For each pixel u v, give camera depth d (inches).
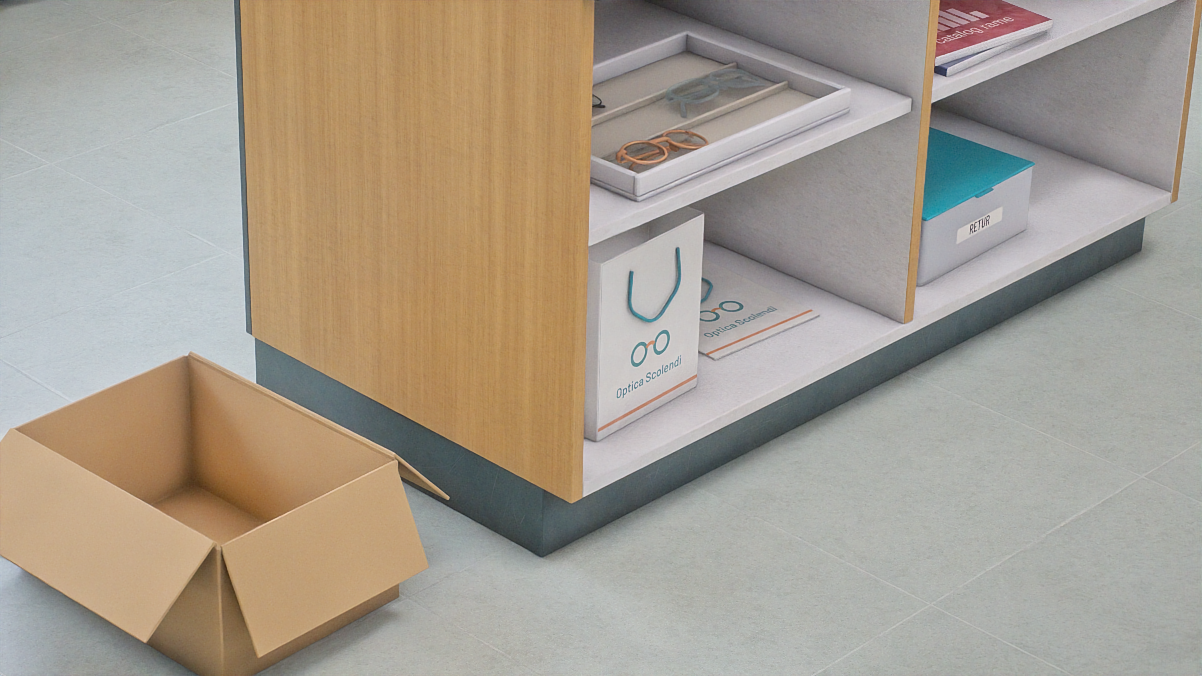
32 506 115.08
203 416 125.13
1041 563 123.49
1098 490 129.25
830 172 134.52
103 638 116.45
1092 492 129.07
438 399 124.36
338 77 122.11
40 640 116.20
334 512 114.24
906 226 132.16
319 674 114.53
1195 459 132.03
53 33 176.61
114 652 115.56
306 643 116.17
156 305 143.53
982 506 127.72
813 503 127.60
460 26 115.31
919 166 130.63
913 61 128.63
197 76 170.86
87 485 114.43
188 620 113.35
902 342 137.96
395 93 119.68
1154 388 138.20
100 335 140.46
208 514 125.14
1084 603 120.68
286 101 125.31
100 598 111.12
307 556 113.13
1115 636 118.45
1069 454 132.16
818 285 137.49
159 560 110.87
